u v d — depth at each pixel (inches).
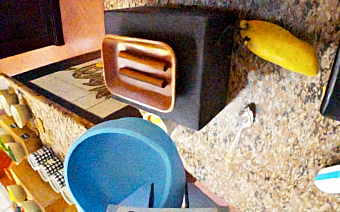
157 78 13.51
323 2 10.65
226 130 17.47
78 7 78.27
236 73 15.29
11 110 42.24
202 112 13.51
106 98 40.25
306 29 11.68
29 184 41.49
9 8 70.43
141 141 9.62
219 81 14.36
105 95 41.17
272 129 15.15
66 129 33.45
